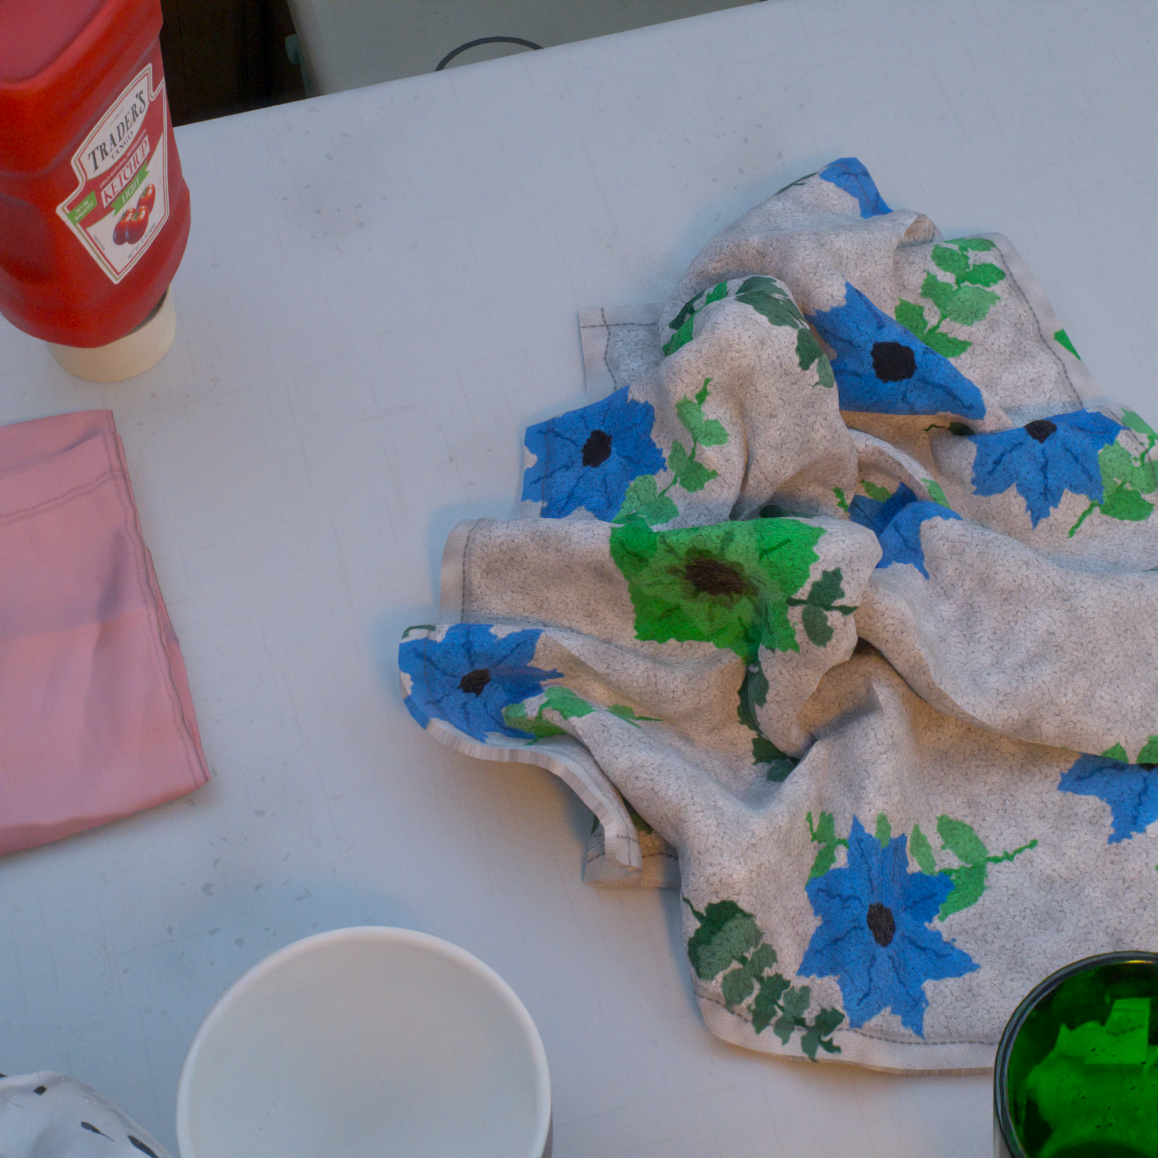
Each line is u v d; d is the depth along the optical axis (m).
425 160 1.094
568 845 0.909
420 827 0.914
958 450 0.977
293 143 1.100
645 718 0.925
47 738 0.926
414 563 0.977
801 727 0.921
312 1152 0.836
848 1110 0.852
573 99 1.112
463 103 1.112
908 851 0.894
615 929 0.890
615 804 0.881
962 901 0.889
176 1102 0.784
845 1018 0.854
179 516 0.991
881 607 0.895
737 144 1.096
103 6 0.914
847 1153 0.844
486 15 1.678
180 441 1.011
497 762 0.928
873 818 0.881
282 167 1.092
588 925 0.891
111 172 0.950
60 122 0.905
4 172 0.916
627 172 1.088
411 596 0.969
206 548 0.983
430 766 0.928
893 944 0.875
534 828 0.913
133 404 1.022
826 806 0.895
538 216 1.075
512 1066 0.824
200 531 0.987
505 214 1.076
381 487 0.998
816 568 0.882
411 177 1.088
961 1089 0.856
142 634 0.941
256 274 1.059
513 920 0.893
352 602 0.968
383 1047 0.846
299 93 1.927
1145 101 1.107
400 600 0.968
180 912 0.896
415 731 0.936
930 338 1.015
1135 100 1.108
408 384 1.026
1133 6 1.140
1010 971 0.875
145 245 0.990
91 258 0.962
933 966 0.876
